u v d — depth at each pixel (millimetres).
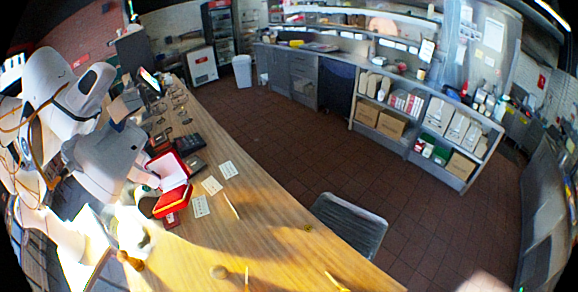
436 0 1975
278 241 487
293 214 557
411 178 1737
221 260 433
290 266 427
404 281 961
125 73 1551
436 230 1232
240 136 2409
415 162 1878
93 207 1348
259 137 2378
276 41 3042
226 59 4445
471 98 1296
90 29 1769
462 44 1145
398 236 1270
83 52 1887
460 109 1339
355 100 2160
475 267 818
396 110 1789
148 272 359
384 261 1125
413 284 921
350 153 2091
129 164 164
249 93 3472
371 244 711
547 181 548
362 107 2167
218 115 2873
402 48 1713
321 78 2525
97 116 172
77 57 1802
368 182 1752
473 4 814
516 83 1771
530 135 1431
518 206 1049
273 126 2560
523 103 1548
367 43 2013
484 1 689
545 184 577
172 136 906
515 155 1736
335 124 2555
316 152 2126
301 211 565
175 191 217
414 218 1374
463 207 1337
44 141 84
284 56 2767
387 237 1281
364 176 1815
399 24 3583
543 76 966
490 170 1631
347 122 2556
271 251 463
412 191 1607
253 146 2242
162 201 201
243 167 721
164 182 233
